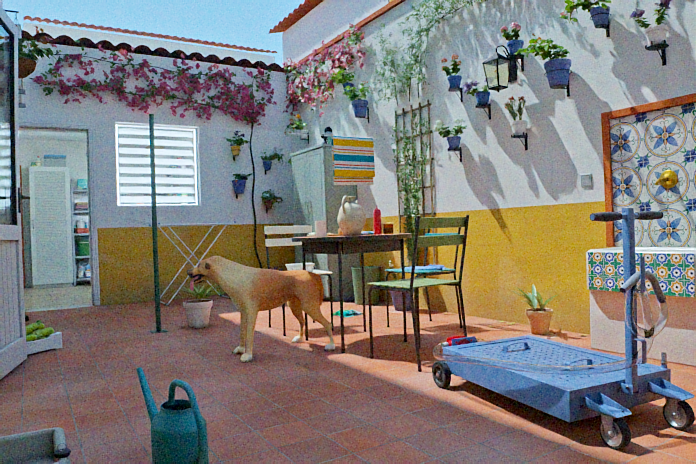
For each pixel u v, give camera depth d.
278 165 7.222
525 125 3.843
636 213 1.854
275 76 7.219
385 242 3.462
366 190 5.771
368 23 5.634
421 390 2.460
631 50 3.197
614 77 3.303
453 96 4.569
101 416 2.217
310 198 5.992
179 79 6.434
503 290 4.159
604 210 3.400
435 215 4.822
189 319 4.337
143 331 4.255
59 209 8.464
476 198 4.379
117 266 6.112
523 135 3.824
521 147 3.963
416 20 4.954
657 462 1.590
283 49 9.990
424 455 1.743
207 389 2.589
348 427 2.025
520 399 2.014
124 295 6.147
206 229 6.681
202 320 4.338
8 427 2.089
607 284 2.968
